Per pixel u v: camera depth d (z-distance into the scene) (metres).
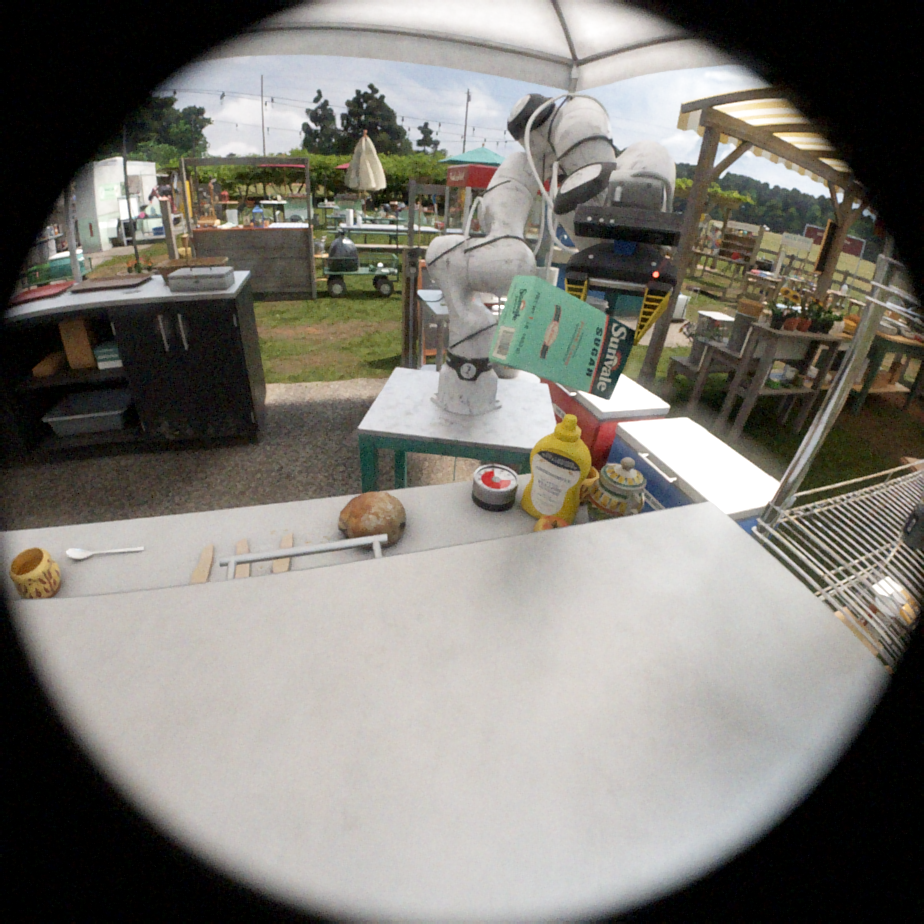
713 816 0.261
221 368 2.109
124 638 0.341
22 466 2.042
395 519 0.624
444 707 0.328
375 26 1.909
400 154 43.684
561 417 2.156
